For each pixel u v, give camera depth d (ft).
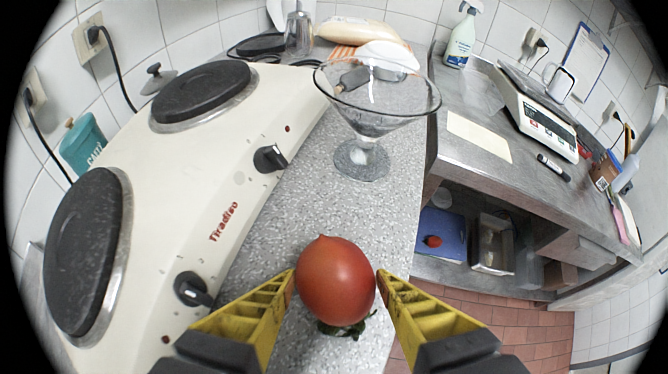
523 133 1.384
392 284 0.393
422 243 3.041
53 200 0.384
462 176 1.093
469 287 2.760
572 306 2.288
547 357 2.230
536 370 2.110
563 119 1.285
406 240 0.687
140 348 0.229
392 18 2.063
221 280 0.495
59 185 0.437
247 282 0.556
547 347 2.387
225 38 1.601
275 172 0.679
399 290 0.395
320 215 0.712
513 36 1.596
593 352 1.337
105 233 0.291
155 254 0.356
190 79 0.718
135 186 0.448
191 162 0.520
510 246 2.930
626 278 0.977
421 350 0.194
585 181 1.209
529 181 1.037
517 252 3.140
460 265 2.972
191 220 0.431
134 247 0.350
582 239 1.001
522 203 1.058
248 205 0.582
